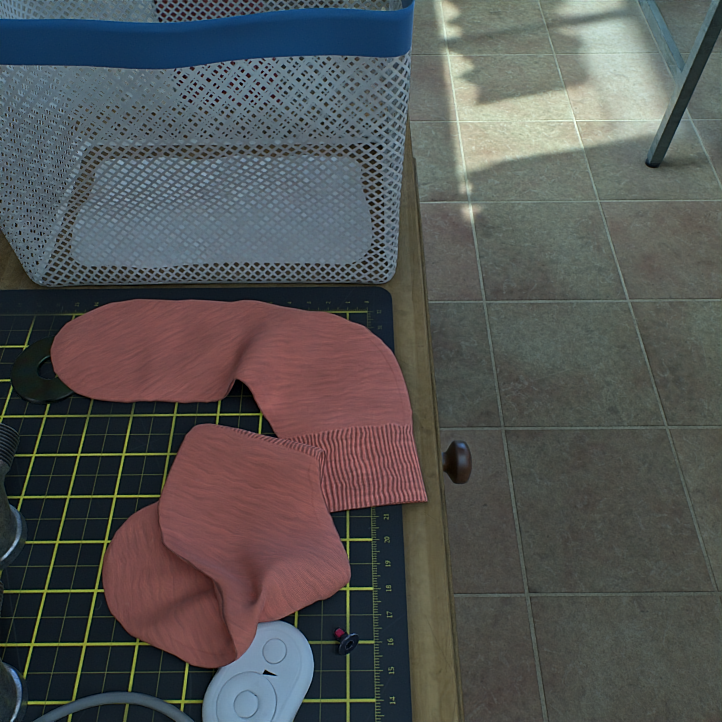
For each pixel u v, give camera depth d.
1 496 0.344
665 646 1.071
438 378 1.354
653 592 1.119
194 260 0.448
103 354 0.426
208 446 0.385
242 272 0.457
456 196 1.649
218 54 0.326
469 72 1.936
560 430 1.287
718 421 1.296
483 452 1.262
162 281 0.462
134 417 0.406
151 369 0.420
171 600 0.344
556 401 1.323
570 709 1.022
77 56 0.324
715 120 1.808
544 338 1.408
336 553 0.346
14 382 0.417
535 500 1.209
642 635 1.080
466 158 1.727
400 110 0.355
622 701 1.028
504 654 1.066
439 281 1.497
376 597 0.346
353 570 0.354
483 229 1.586
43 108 0.346
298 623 0.339
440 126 1.800
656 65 1.950
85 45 0.319
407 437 0.396
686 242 1.559
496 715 1.018
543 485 1.225
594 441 1.274
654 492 1.216
